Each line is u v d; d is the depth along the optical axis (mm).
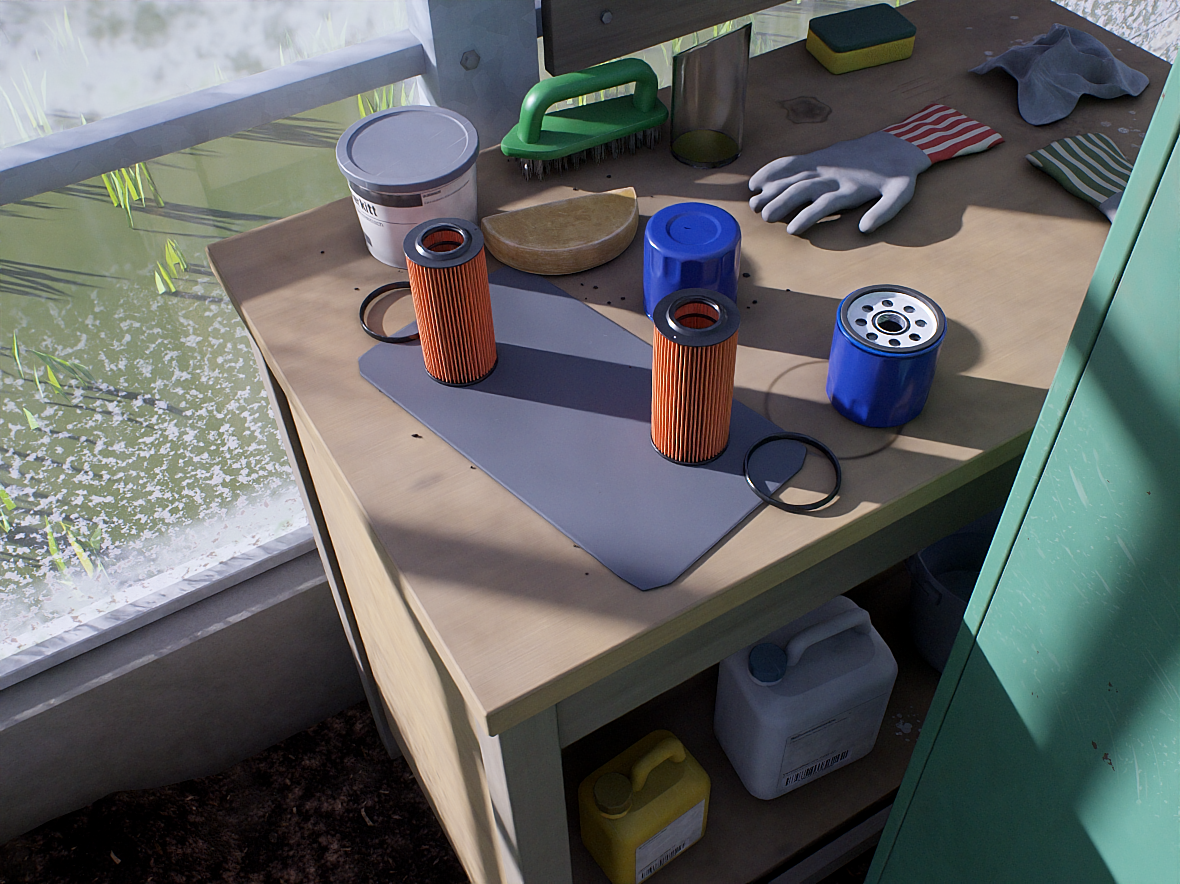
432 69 1074
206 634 1426
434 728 1109
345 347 916
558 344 909
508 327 924
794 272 965
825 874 1430
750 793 1465
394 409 867
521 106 1143
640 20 1155
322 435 851
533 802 829
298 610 1483
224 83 1030
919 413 844
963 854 914
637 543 773
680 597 745
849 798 1463
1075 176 1023
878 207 987
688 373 753
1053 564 675
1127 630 642
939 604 1465
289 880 1510
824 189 1003
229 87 1025
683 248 866
